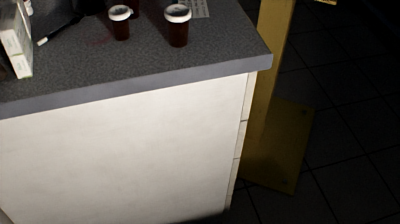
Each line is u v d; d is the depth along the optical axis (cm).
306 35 218.6
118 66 64.6
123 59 65.9
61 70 63.9
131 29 71.9
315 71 197.2
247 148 161.5
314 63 201.6
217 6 77.6
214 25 73.0
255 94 144.1
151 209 100.7
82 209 91.2
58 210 88.6
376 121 174.0
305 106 178.4
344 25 227.0
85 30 71.7
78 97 62.5
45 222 91.4
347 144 164.7
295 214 141.8
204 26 72.7
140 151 79.3
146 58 66.1
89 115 66.9
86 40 69.6
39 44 67.7
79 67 64.4
